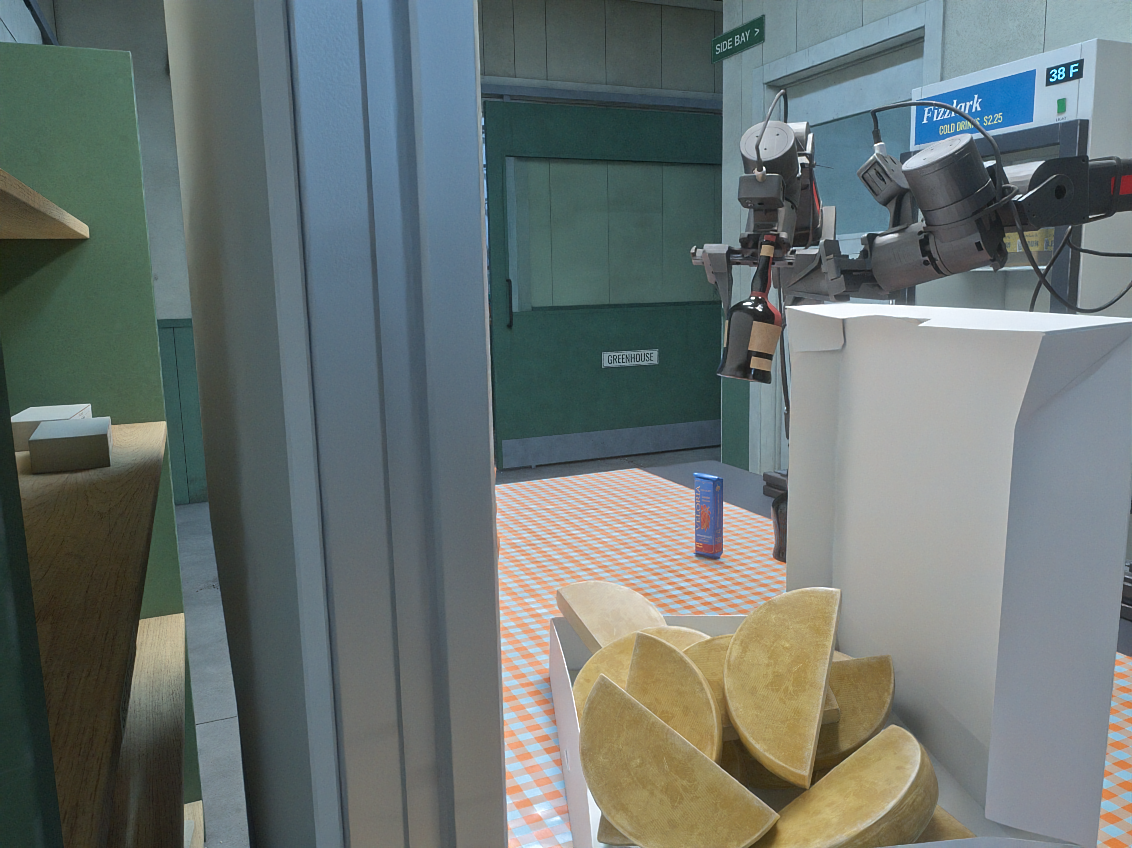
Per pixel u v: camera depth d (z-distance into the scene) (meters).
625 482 1.637
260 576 0.303
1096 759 0.474
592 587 0.825
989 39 2.873
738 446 4.410
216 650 2.861
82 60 1.588
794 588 0.837
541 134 5.317
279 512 0.212
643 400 5.850
